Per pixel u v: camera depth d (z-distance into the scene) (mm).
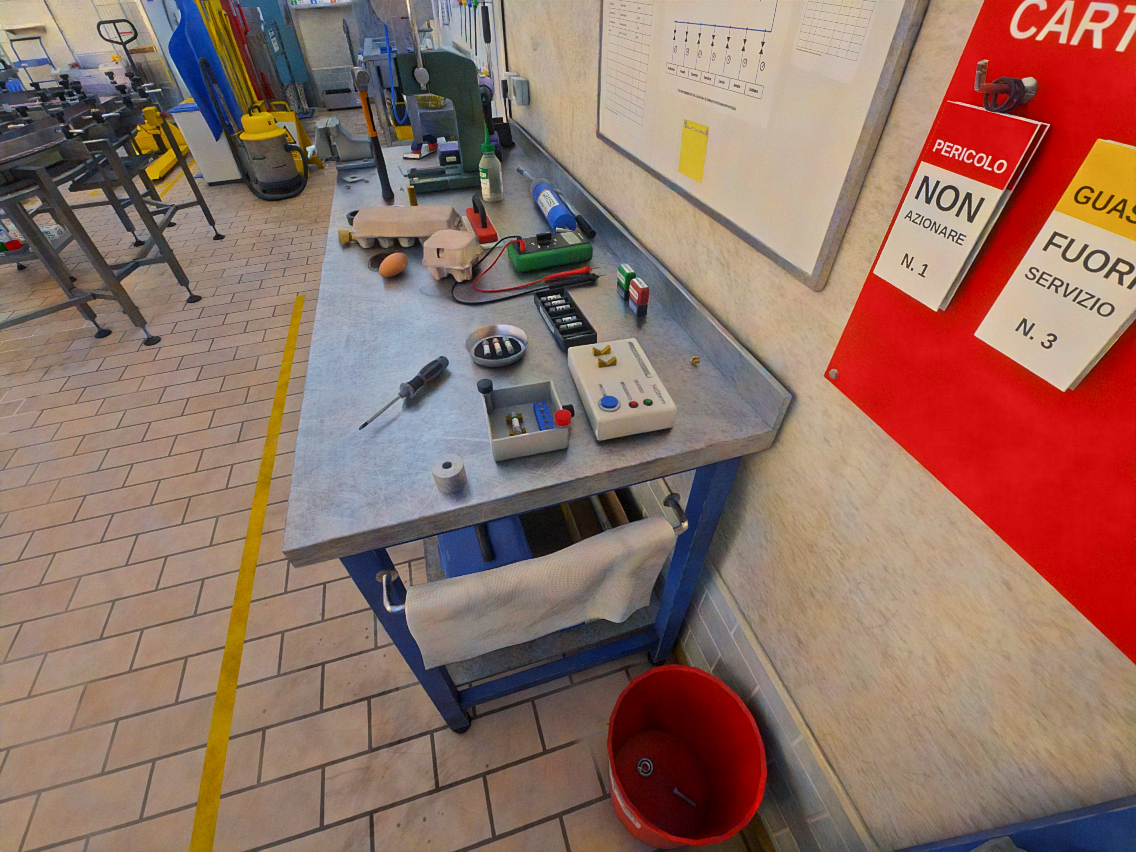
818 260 523
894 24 388
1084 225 276
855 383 503
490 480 597
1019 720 420
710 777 1077
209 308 2688
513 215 1234
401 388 700
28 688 1235
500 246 1094
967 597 449
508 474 604
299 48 6398
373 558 619
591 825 1036
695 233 777
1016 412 357
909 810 574
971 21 344
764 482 739
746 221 630
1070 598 345
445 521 576
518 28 1496
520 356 767
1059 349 303
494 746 1149
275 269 3030
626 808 849
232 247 3295
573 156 1261
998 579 416
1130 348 285
